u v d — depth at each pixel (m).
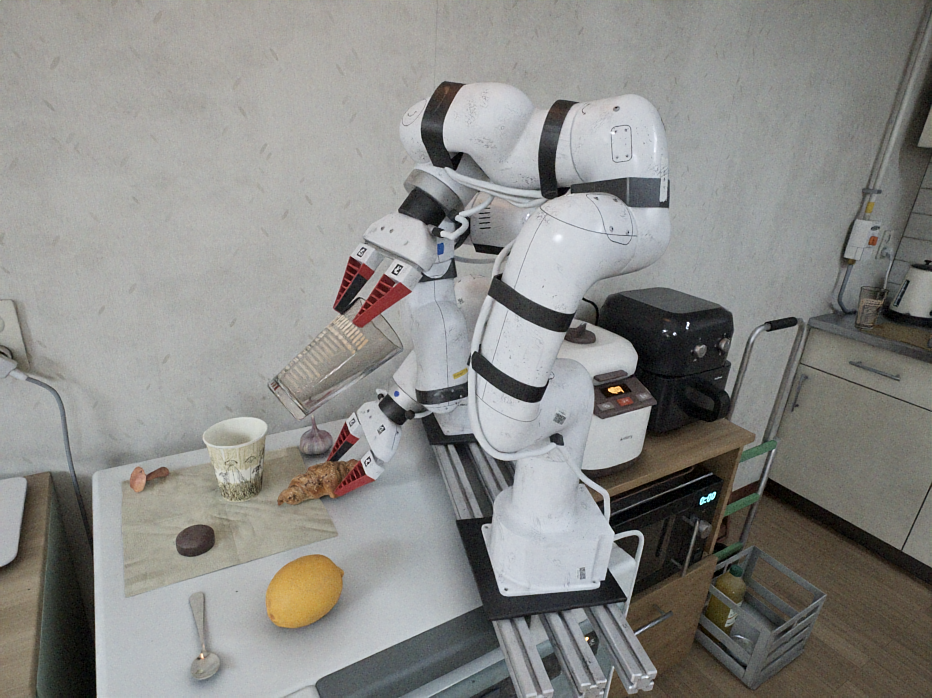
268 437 1.044
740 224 1.746
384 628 0.666
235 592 0.702
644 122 0.495
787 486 2.407
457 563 0.774
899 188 2.218
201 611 0.668
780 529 2.305
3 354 0.861
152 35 0.822
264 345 1.078
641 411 1.101
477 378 0.552
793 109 1.681
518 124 0.555
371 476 0.833
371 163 1.061
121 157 0.855
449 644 0.652
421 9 1.009
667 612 1.379
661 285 1.647
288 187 0.998
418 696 0.677
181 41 0.843
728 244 1.750
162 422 1.028
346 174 1.044
